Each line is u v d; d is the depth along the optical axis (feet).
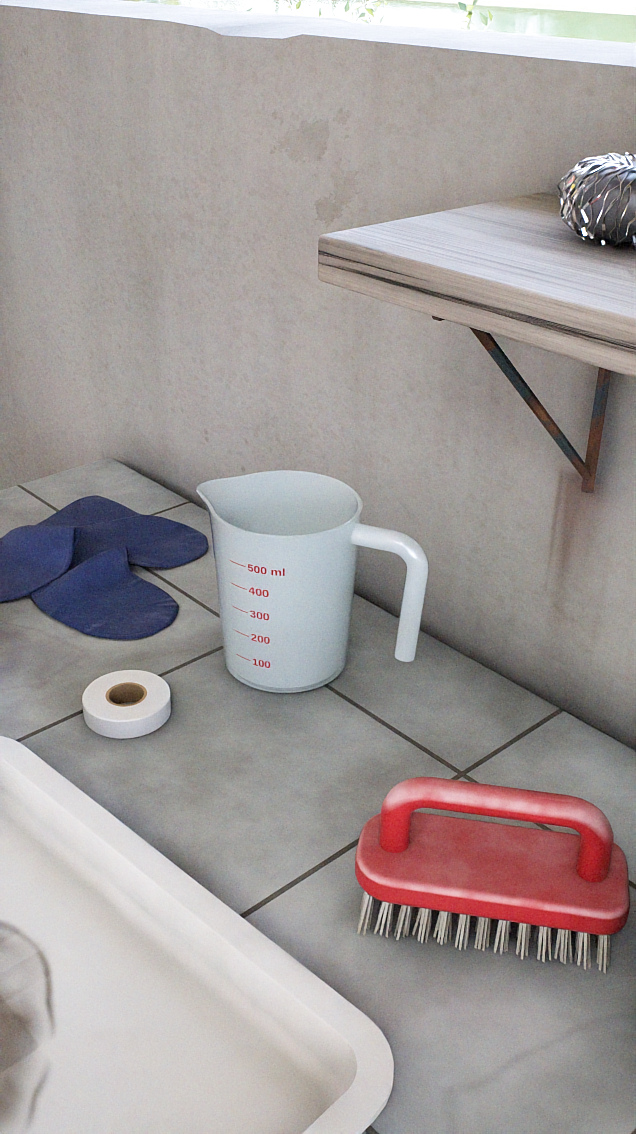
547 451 2.216
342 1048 1.529
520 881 1.736
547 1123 1.523
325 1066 1.562
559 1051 1.623
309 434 2.762
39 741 2.228
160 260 3.000
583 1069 1.597
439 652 2.531
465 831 1.832
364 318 2.484
